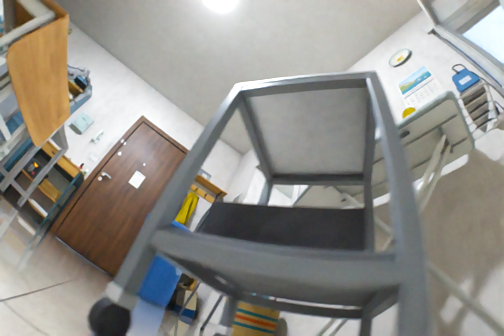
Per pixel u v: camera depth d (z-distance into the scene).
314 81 0.546
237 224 0.373
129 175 2.645
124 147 2.764
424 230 0.776
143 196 2.647
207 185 3.279
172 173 3.087
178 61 3.067
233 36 2.631
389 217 0.984
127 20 2.709
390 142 0.321
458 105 0.627
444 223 0.709
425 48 1.447
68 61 2.586
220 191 3.297
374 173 0.958
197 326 1.056
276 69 2.820
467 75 0.609
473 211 0.617
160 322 0.614
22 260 0.228
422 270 0.173
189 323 1.050
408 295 0.160
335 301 0.432
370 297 0.361
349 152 0.710
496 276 0.398
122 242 2.188
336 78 0.530
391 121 0.357
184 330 0.676
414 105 1.260
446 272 0.578
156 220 0.324
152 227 0.315
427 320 0.133
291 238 0.328
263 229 0.353
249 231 0.357
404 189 0.253
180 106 3.687
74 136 2.308
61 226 1.763
